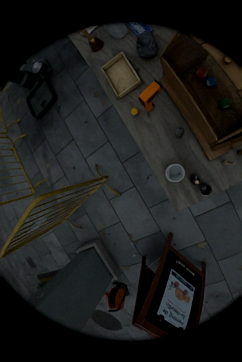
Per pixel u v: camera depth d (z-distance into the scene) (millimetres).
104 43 686
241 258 1340
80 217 1918
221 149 597
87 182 1122
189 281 1193
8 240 881
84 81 1557
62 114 1728
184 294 1069
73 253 2091
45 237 2256
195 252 1495
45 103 1786
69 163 1819
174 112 650
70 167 1825
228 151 605
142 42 537
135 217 1652
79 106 1632
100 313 2211
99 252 1769
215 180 645
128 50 657
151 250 1662
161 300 949
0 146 2282
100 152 1649
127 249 1767
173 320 864
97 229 1861
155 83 522
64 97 1678
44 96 1752
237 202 1278
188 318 918
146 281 1291
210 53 268
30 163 2065
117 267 1873
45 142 1895
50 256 2315
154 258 1668
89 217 1869
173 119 657
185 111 616
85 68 1524
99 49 697
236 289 1400
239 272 1366
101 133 1603
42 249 2354
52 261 2325
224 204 1322
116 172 1629
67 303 1138
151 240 1639
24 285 3002
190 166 670
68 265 1573
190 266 1326
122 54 639
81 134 1688
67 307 1114
